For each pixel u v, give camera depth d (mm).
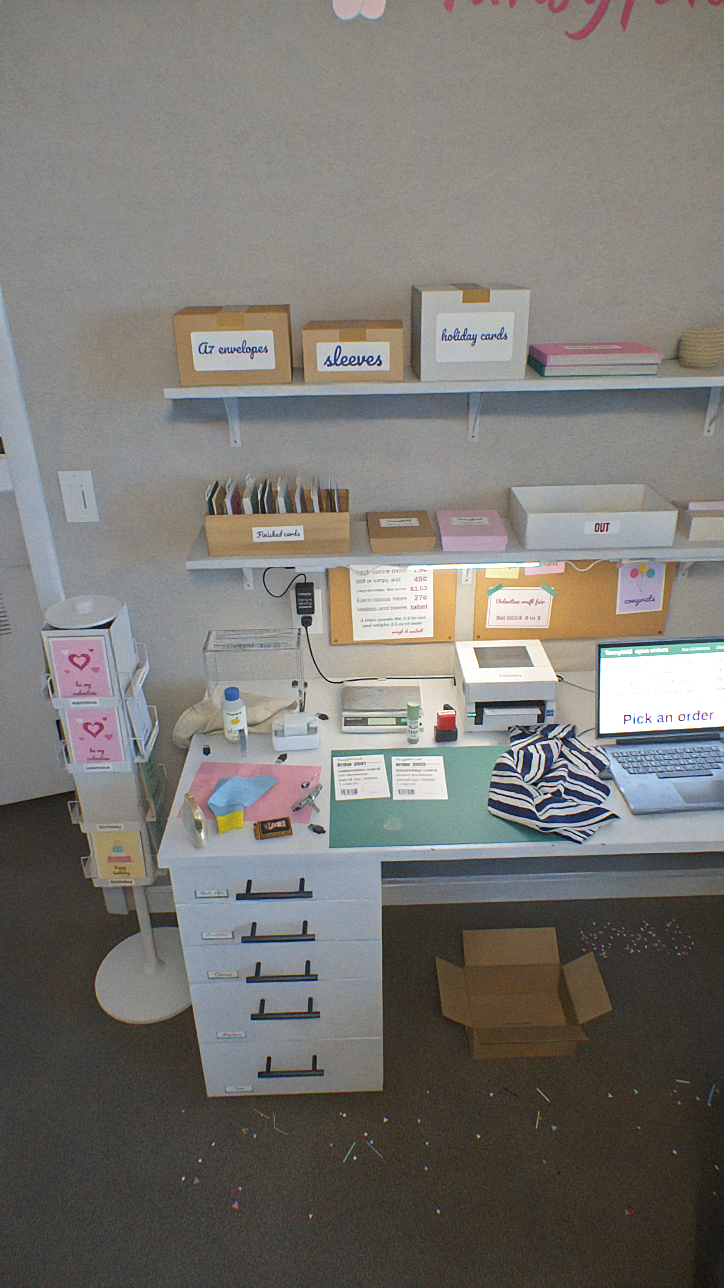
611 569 1843
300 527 1576
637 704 1656
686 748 1647
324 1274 1489
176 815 1509
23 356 1607
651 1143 1692
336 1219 1571
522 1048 1857
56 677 1598
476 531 1612
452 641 1928
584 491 1742
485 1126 1729
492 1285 1469
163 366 1623
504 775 1545
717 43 1402
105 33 1373
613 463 1739
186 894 1474
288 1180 1637
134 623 1884
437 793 1552
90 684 1606
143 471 1720
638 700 1655
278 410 1669
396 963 2116
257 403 1661
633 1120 1736
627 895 2305
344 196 1494
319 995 1607
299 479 1674
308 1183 1632
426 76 1412
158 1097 1799
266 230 1516
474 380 1451
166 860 1412
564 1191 1610
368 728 1736
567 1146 1689
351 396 1660
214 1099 1793
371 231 1522
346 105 1429
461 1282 1474
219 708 1813
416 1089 1806
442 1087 1809
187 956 1547
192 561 1582
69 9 1356
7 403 1635
